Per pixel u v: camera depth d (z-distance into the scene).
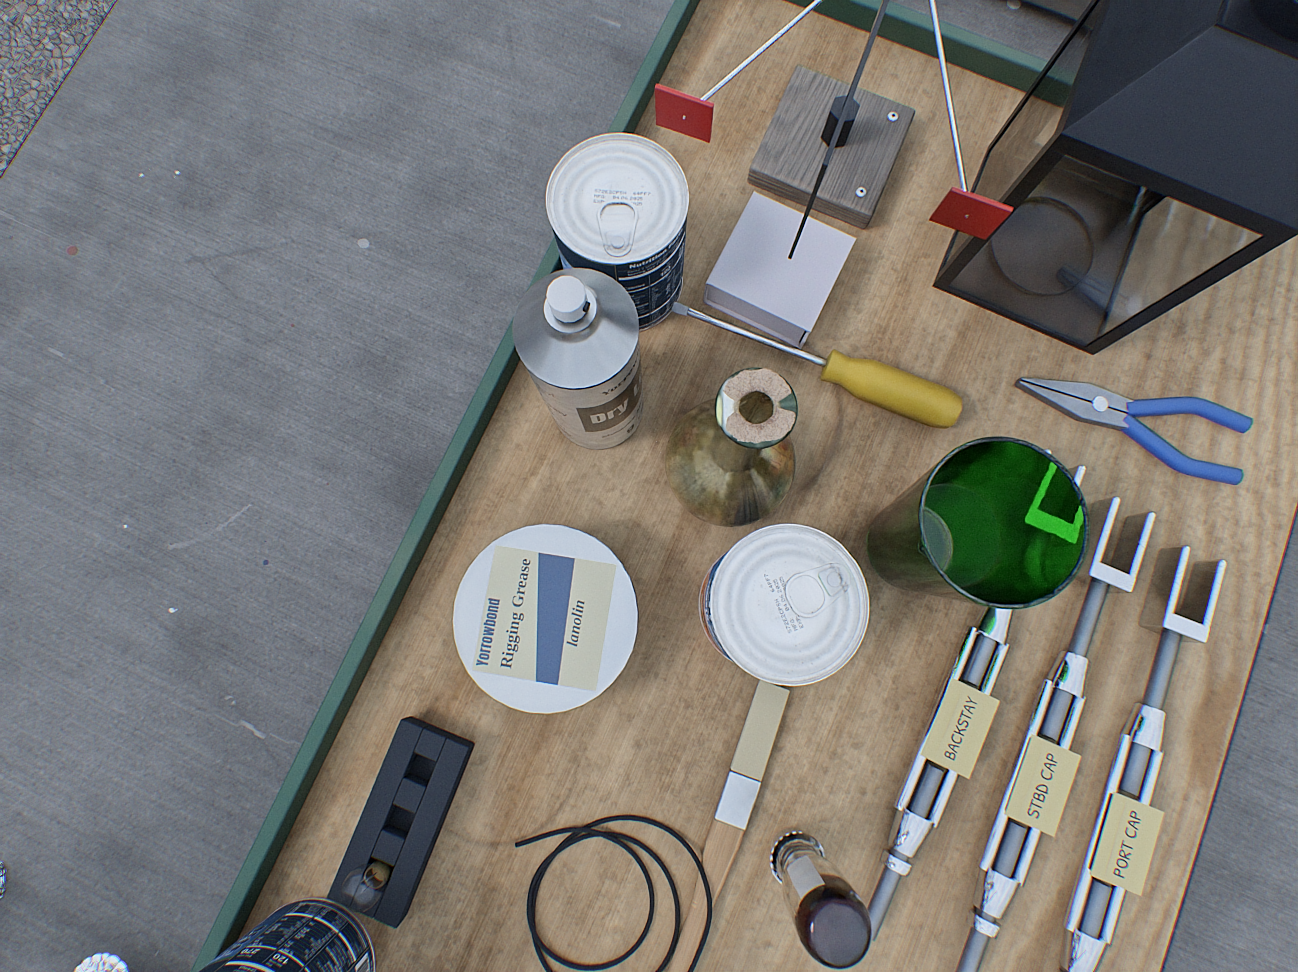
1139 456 0.525
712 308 0.547
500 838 0.482
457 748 0.474
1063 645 0.501
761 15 0.592
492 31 1.554
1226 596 0.506
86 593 1.348
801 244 0.518
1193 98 0.339
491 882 0.477
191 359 1.428
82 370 1.426
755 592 0.402
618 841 0.476
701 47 0.587
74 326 1.443
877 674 0.499
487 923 0.473
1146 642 0.501
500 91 1.528
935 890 0.474
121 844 1.269
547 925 0.473
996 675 0.481
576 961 0.468
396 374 1.419
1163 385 0.534
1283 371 0.535
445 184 1.490
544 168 1.495
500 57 1.542
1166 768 0.486
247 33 1.560
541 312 0.365
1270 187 0.351
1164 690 0.477
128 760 1.294
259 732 1.302
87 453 1.396
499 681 0.455
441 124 1.515
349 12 1.566
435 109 1.522
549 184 0.443
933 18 0.347
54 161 1.509
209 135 1.516
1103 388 0.523
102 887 1.256
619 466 0.526
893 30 0.575
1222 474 0.510
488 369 0.514
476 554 0.516
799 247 0.518
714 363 0.540
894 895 0.474
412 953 0.470
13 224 1.484
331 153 1.506
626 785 0.488
